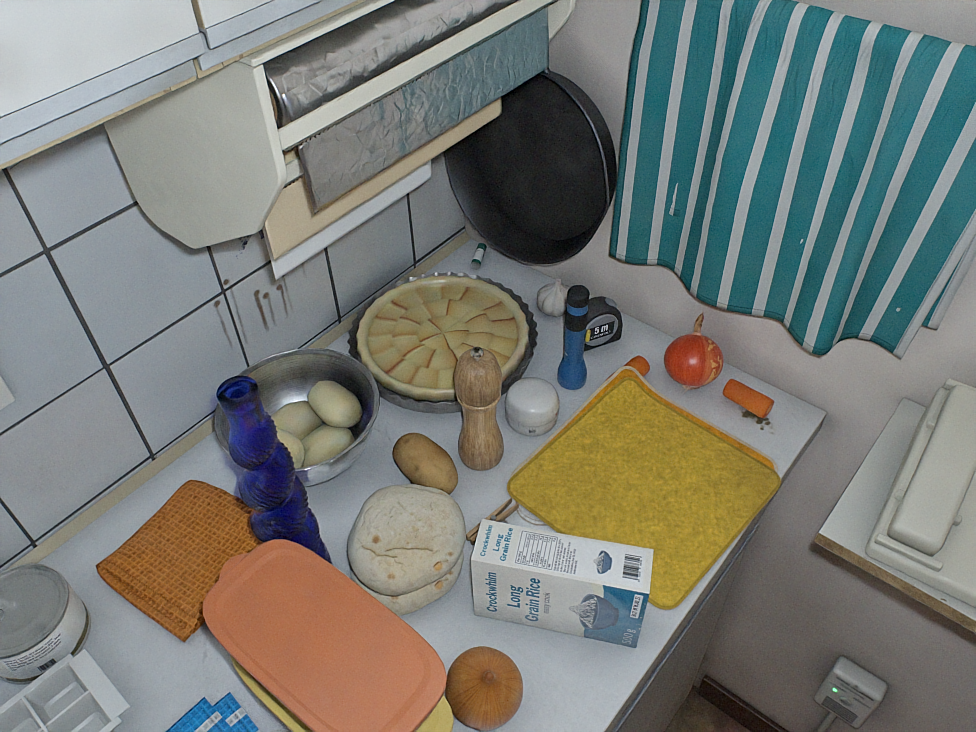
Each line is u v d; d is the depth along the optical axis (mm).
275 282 1017
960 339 859
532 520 931
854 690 1272
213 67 469
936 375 902
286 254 768
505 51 684
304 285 1061
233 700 792
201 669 818
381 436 1022
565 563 766
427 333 1105
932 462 778
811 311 862
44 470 873
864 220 764
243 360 1035
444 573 819
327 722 619
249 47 477
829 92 743
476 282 1169
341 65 560
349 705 627
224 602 690
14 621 796
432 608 858
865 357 949
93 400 882
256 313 1016
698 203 912
